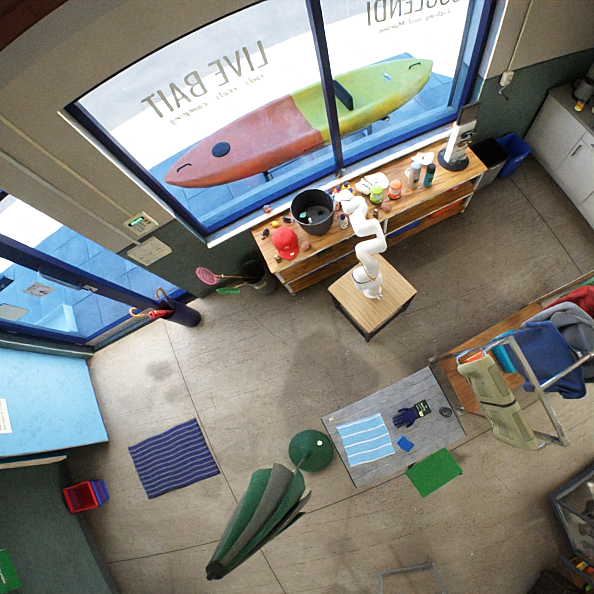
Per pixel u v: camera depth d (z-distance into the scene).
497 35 1.578
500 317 2.711
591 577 1.686
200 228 2.410
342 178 2.460
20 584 1.628
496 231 2.930
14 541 1.950
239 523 1.077
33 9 0.685
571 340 1.449
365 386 2.783
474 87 2.098
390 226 2.684
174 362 3.173
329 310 3.033
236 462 2.788
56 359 2.939
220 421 2.924
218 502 2.703
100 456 3.031
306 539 2.475
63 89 1.004
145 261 2.254
